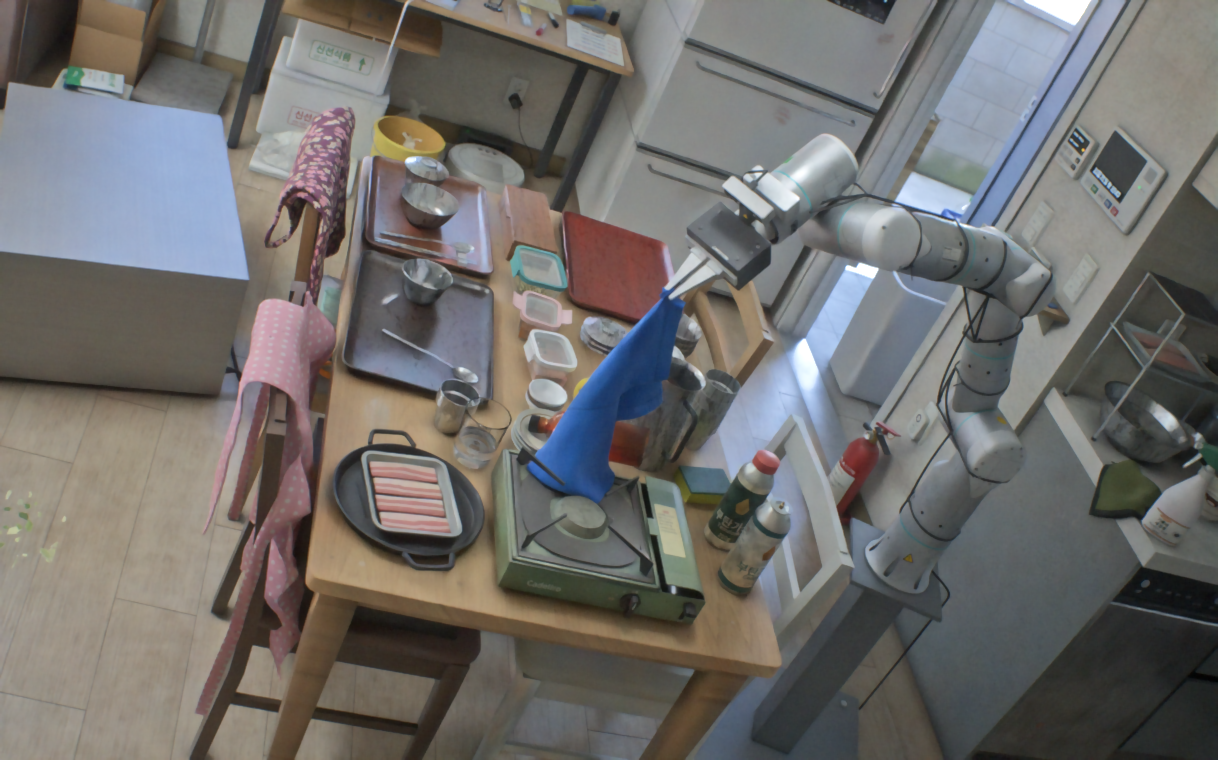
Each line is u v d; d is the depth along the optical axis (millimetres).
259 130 4247
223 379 3113
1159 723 2991
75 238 2687
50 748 2077
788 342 4564
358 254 2463
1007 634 2934
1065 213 3089
